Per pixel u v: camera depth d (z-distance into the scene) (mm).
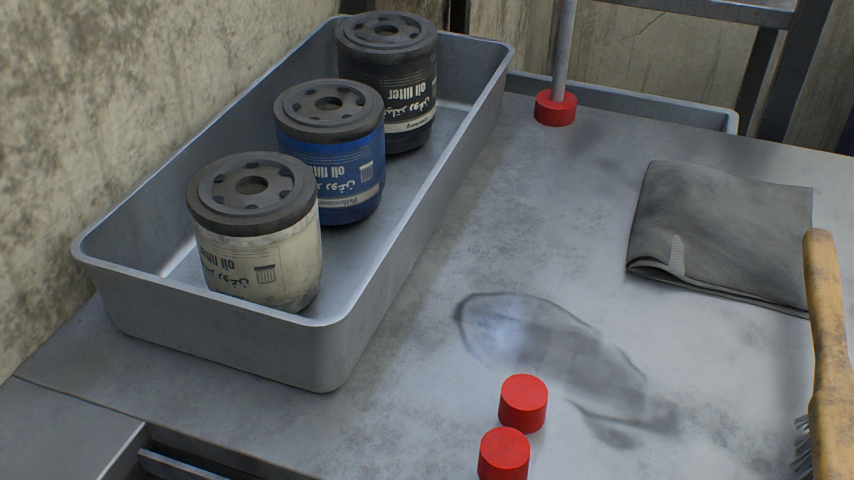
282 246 456
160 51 539
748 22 680
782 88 680
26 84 436
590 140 686
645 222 579
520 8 1585
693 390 471
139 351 487
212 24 589
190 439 443
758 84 1024
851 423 402
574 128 701
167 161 525
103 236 479
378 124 537
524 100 739
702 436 445
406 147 644
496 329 506
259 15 649
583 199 618
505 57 653
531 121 709
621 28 1843
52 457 427
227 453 437
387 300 504
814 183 641
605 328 509
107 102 501
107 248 484
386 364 482
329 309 514
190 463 460
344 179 541
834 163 664
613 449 437
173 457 463
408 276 545
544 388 443
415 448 435
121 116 516
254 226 440
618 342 500
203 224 447
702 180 620
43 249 477
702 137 693
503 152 669
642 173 648
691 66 1840
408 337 500
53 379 469
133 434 439
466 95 713
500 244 574
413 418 451
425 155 658
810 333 509
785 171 654
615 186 633
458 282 541
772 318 519
